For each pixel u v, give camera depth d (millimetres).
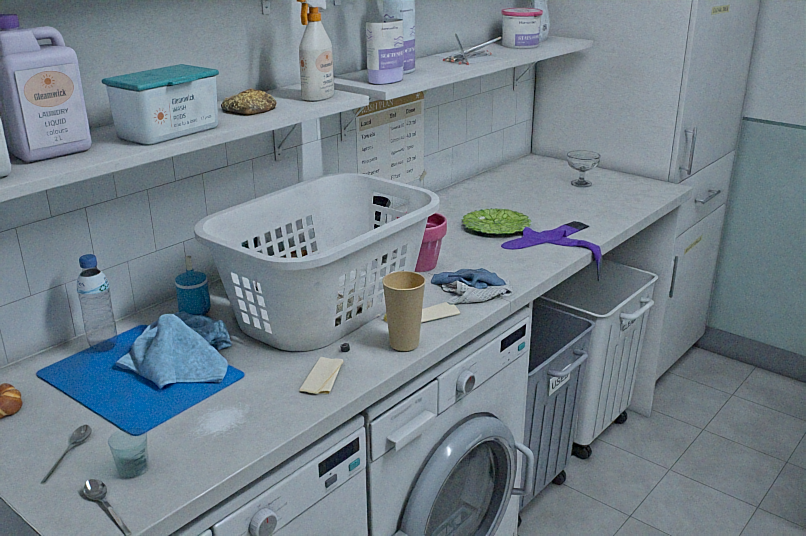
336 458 1541
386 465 1694
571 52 2764
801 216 3029
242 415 1465
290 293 1573
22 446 1382
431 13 2364
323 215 1982
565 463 2614
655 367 2927
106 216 1714
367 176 1975
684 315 3156
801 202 3012
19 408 1474
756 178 3094
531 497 2480
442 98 2504
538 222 2344
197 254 1930
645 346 2926
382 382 1567
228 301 1888
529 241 2199
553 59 2818
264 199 1831
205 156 1871
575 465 2763
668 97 2591
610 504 2581
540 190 2606
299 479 1472
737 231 3212
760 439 2887
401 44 2003
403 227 1703
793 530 2464
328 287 1605
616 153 2777
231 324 1784
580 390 2520
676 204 2552
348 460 1575
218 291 1938
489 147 2782
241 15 1849
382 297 1790
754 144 3057
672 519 2515
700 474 2713
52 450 1372
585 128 2824
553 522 2508
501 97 2756
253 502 1393
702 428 2952
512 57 2357
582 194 2568
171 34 1723
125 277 1791
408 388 1677
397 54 1999
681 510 2552
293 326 1626
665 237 2733
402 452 1729
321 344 1678
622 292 2867
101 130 1618
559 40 2650
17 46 1343
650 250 2786
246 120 1683
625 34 2616
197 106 1569
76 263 1689
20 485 1288
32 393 1534
